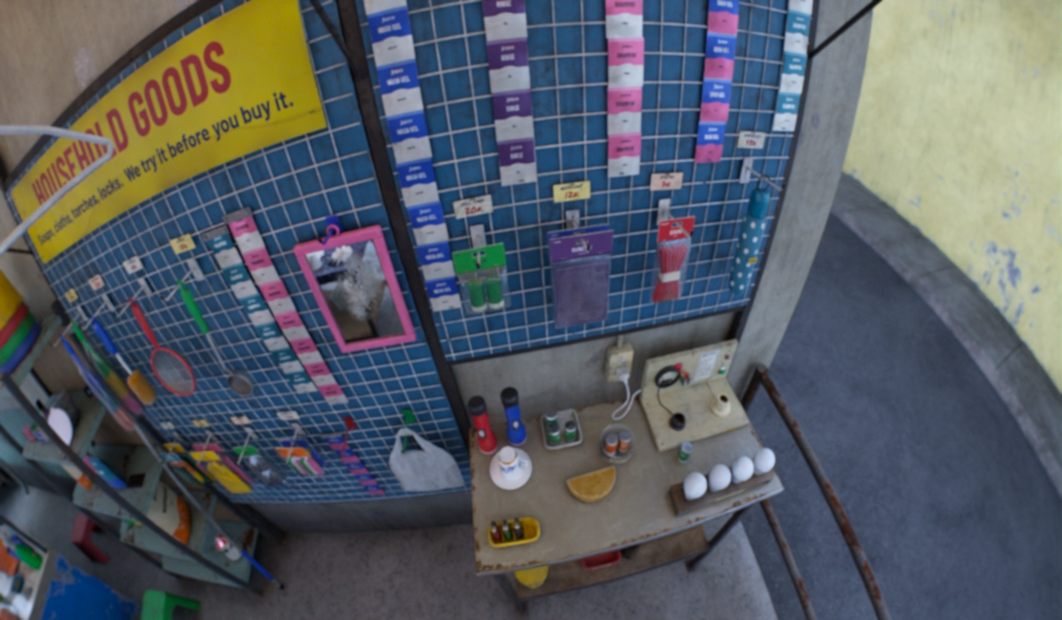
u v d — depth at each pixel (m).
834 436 1.791
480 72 0.571
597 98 0.624
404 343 0.902
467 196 0.704
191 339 0.779
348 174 0.634
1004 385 1.499
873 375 2.028
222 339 0.799
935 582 0.991
